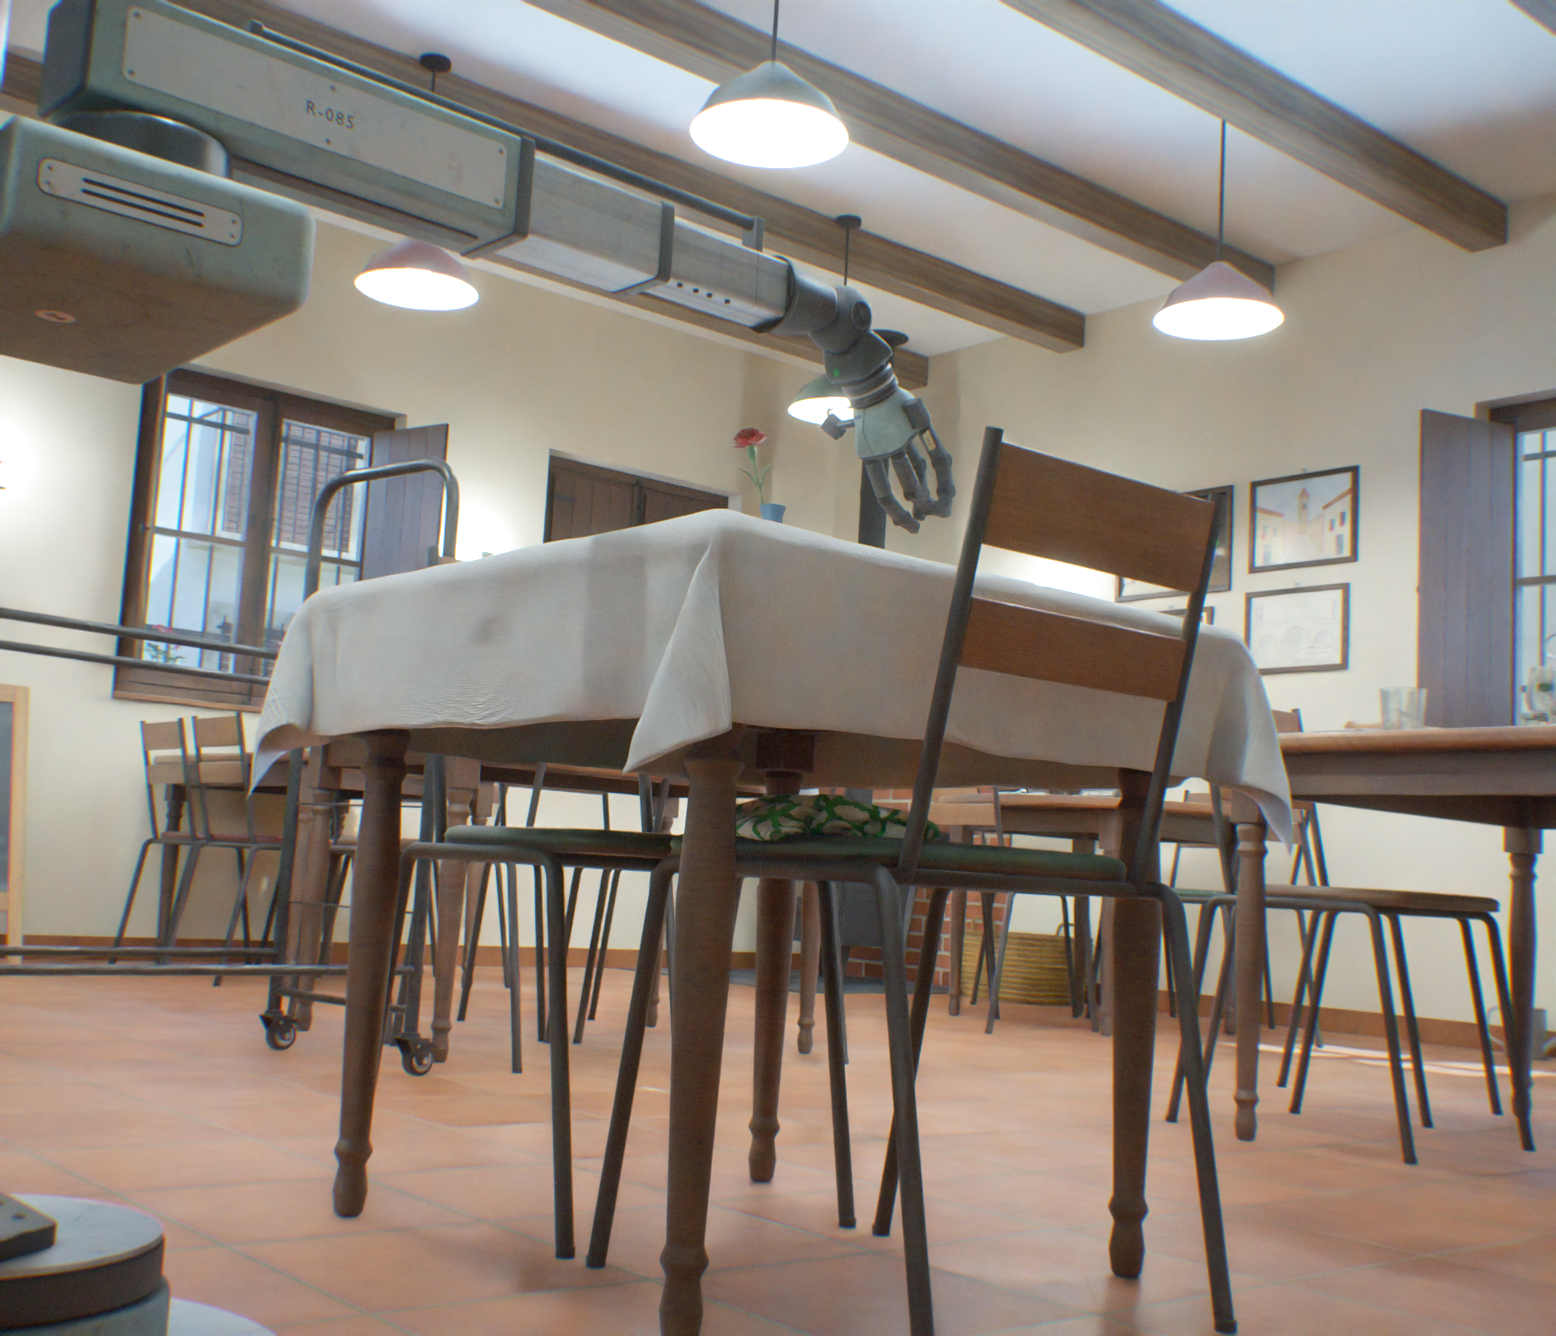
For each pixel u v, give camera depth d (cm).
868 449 196.0
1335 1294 199.1
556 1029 200.5
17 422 627.6
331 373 707.6
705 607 155.1
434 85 559.4
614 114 592.9
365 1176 211.4
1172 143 590.1
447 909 378.5
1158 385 734.2
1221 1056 505.7
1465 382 628.5
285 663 216.4
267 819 680.2
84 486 641.7
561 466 788.9
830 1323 172.6
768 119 418.9
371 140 150.0
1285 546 676.7
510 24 533.7
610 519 802.3
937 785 246.8
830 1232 217.6
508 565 184.0
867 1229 220.9
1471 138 573.2
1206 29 512.0
